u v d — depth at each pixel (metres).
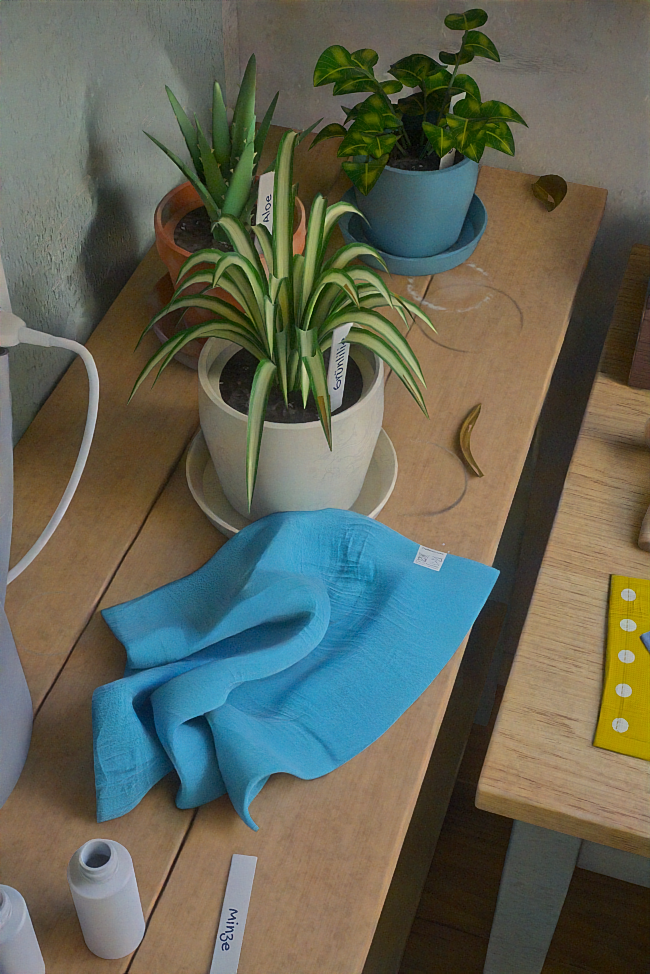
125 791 0.785
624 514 1.027
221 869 0.772
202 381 0.877
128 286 1.124
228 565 0.903
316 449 0.865
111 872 0.685
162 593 0.900
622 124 1.202
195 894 0.761
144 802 0.800
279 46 1.255
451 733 1.471
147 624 0.872
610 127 1.207
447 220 1.114
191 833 0.787
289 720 0.829
